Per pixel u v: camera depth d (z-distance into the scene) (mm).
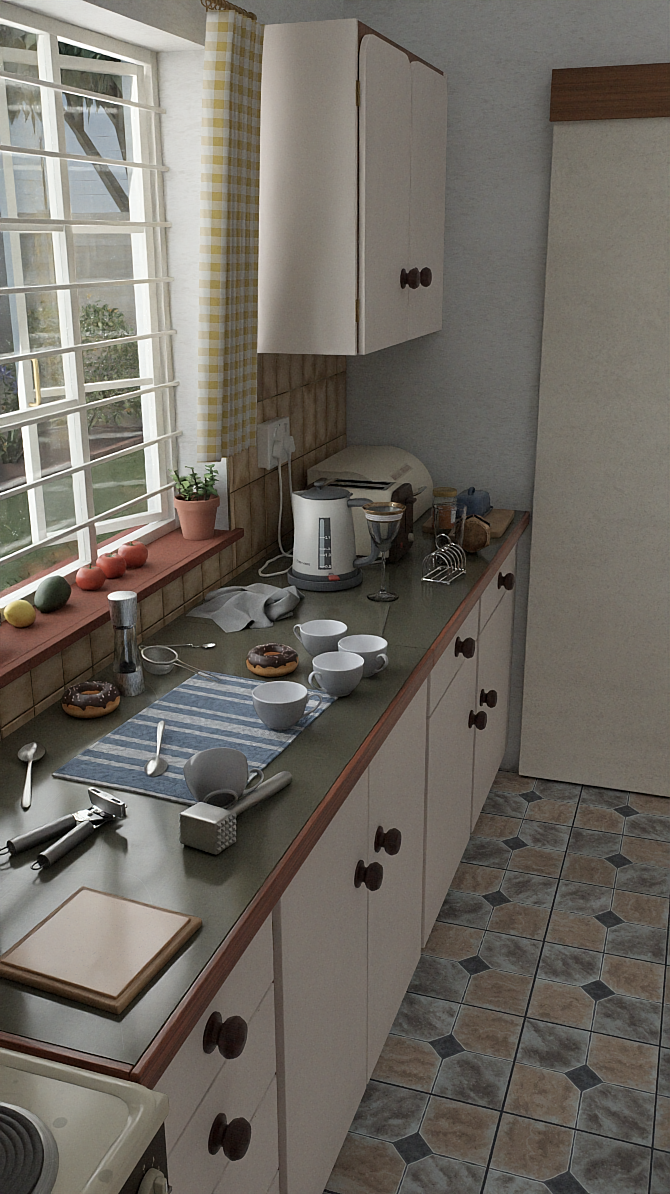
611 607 3314
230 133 2214
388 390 3388
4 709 1834
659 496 3167
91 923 1312
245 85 2243
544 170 3049
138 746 1795
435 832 2575
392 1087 2280
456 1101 2241
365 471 3054
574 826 3290
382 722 1889
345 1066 1984
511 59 2991
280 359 2871
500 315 3208
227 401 2395
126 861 1469
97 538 6612
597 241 3014
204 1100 1345
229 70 2153
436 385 3334
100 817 1551
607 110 2893
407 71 2617
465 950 2718
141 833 1538
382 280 2587
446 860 2746
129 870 1447
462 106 3069
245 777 1584
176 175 2447
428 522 3147
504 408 3287
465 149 3101
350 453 3291
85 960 1244
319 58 2327
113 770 1714
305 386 3073
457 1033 2434
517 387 3255
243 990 1438
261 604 2388
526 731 3530
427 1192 2027
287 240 2470
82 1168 987
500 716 3384
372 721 1892
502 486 3362
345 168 2379
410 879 2360
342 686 1961
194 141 2410
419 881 2453
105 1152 1004
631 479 3179
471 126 3077
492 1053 2373
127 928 1302
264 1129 1577
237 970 1410
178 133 2416
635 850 3158
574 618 3362
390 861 2166
